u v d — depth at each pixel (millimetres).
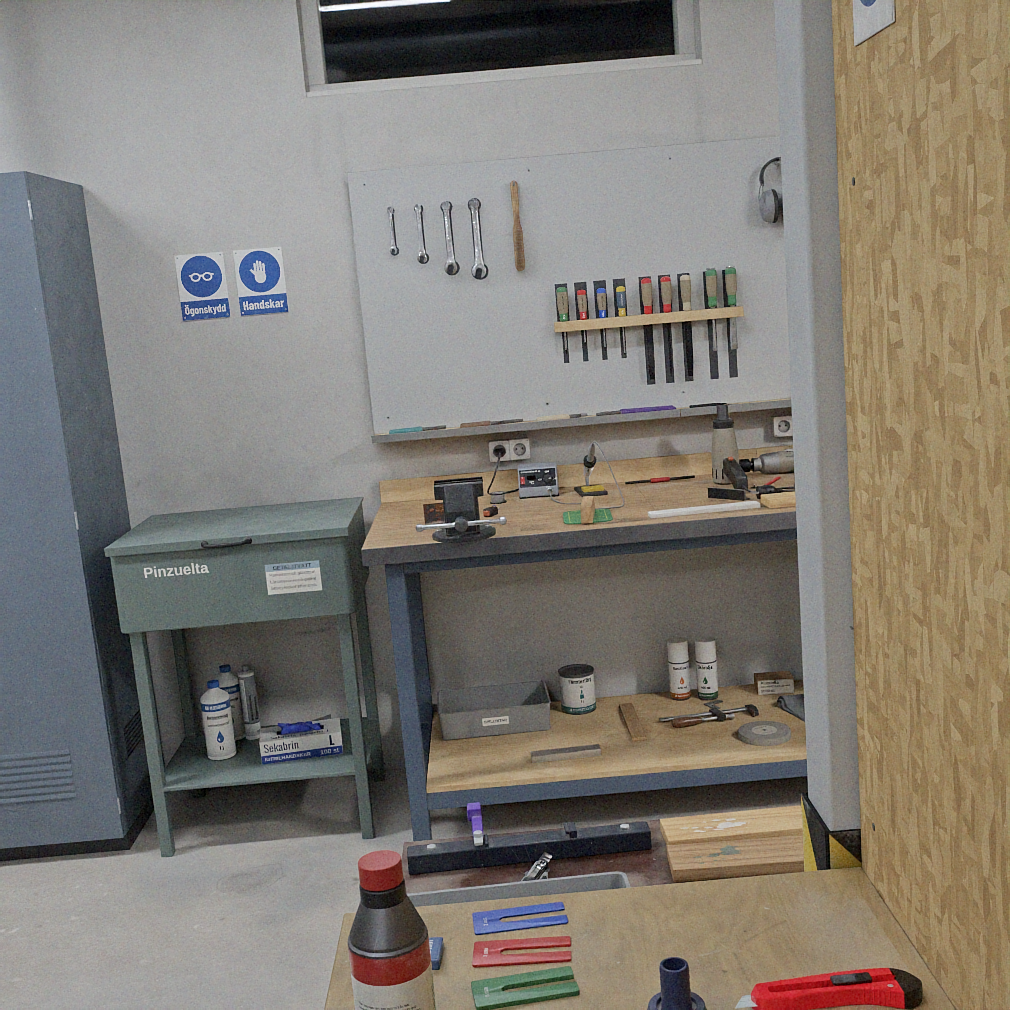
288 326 3817
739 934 1252
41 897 3380
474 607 3989
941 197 971
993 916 994
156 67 3673
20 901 3368
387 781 3978
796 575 3996
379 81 3791
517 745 3656
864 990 1112
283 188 3743
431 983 995
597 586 3987
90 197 3735
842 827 1374
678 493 3620
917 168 1017
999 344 887
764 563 3986
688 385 3848
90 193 3733
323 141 3722
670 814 3560
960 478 983
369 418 3873
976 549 963
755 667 4048
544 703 3733
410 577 3879
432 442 3891
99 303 3791
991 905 996
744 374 3846
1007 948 971
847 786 1365
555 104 3719
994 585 934
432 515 3463
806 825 1462
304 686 4022
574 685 3851
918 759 1145
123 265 3772
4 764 3524
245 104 3698
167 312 3800
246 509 3810
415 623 3906
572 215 3748
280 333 3820
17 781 3535
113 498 3757
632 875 1934
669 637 4023
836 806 1369
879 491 1192
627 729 3709
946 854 1092
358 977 976
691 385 3848
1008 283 863
